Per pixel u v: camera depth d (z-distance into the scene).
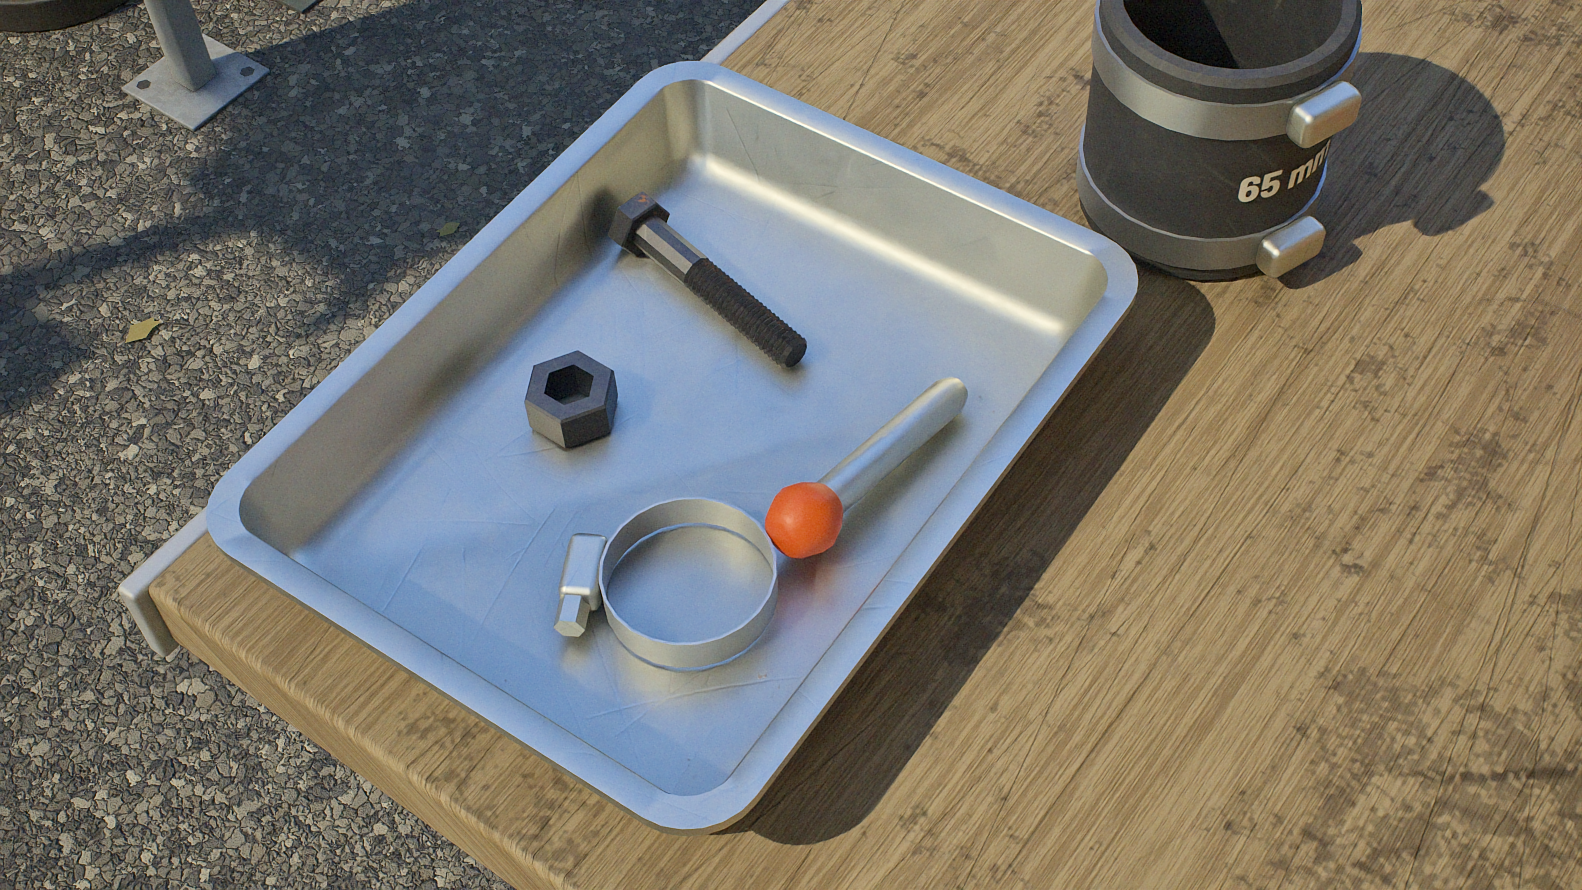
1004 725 0.520
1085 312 0.587
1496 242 0.621
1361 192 0.637
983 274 0.606
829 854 0.499
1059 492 0.566
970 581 0.548
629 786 0.474
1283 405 0.583
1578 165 0.641
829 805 0.507
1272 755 0.512
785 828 0.504
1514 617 0.535
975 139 0.658
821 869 0.496
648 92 0.627
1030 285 0.598
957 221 0.600
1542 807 0.500
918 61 0.683
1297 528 0.556
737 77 0.630
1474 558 0.547
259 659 0.541
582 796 0.511
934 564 0.513
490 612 0.544
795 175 0.630
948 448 0.574
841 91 0.675
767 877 0.495
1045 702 0.524
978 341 0.599
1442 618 0.536
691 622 0.540
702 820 0.467
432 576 0.552
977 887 0.492
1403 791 0.504
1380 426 0.577
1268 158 0.572
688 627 0.539
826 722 0.522
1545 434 0.573
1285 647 0.532
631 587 0.548
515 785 0.514
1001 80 0.676
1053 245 0.583
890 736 0.519
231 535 0.524
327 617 0.507
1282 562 0.549
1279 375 0.590
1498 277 0.612
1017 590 0.546
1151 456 0.573
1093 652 0.533
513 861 0.507
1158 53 0.555
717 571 0.550
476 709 0.488
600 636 0.538
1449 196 0.634
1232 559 0.550
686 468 0.573
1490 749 0.510
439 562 0.555
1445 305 0.605
